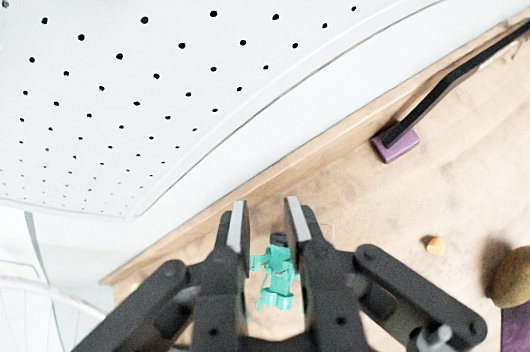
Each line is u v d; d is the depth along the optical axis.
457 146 0.201
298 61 0.125
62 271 0.414
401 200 0.238
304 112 0.207
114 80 0.089
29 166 0.093
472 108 0.188
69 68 0.066
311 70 0.133
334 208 0.289
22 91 0.052
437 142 0.219
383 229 0.244
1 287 0.096
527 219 0.114
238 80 0.127
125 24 0.065
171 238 0.380
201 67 0.108
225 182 0.287
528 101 0.116
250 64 0.118
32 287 0.152
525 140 0.125
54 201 0.143
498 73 0.152
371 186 0.265
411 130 0.225
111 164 0.145
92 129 0.108
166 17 0.073
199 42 0.093
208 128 0.158
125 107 0.108
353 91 0.198
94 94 0.088
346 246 0.268
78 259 0.362
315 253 0.068
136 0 0.058
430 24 0.124
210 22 0.085
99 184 0.159
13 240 0.168
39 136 0.083
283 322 0.291
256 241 0.351
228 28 0.091
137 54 0.083
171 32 0.081
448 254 0.187
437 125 0.221
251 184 0.292
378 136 0.250
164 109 0.124
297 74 0.133
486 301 0.131
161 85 0.107
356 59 0.157
